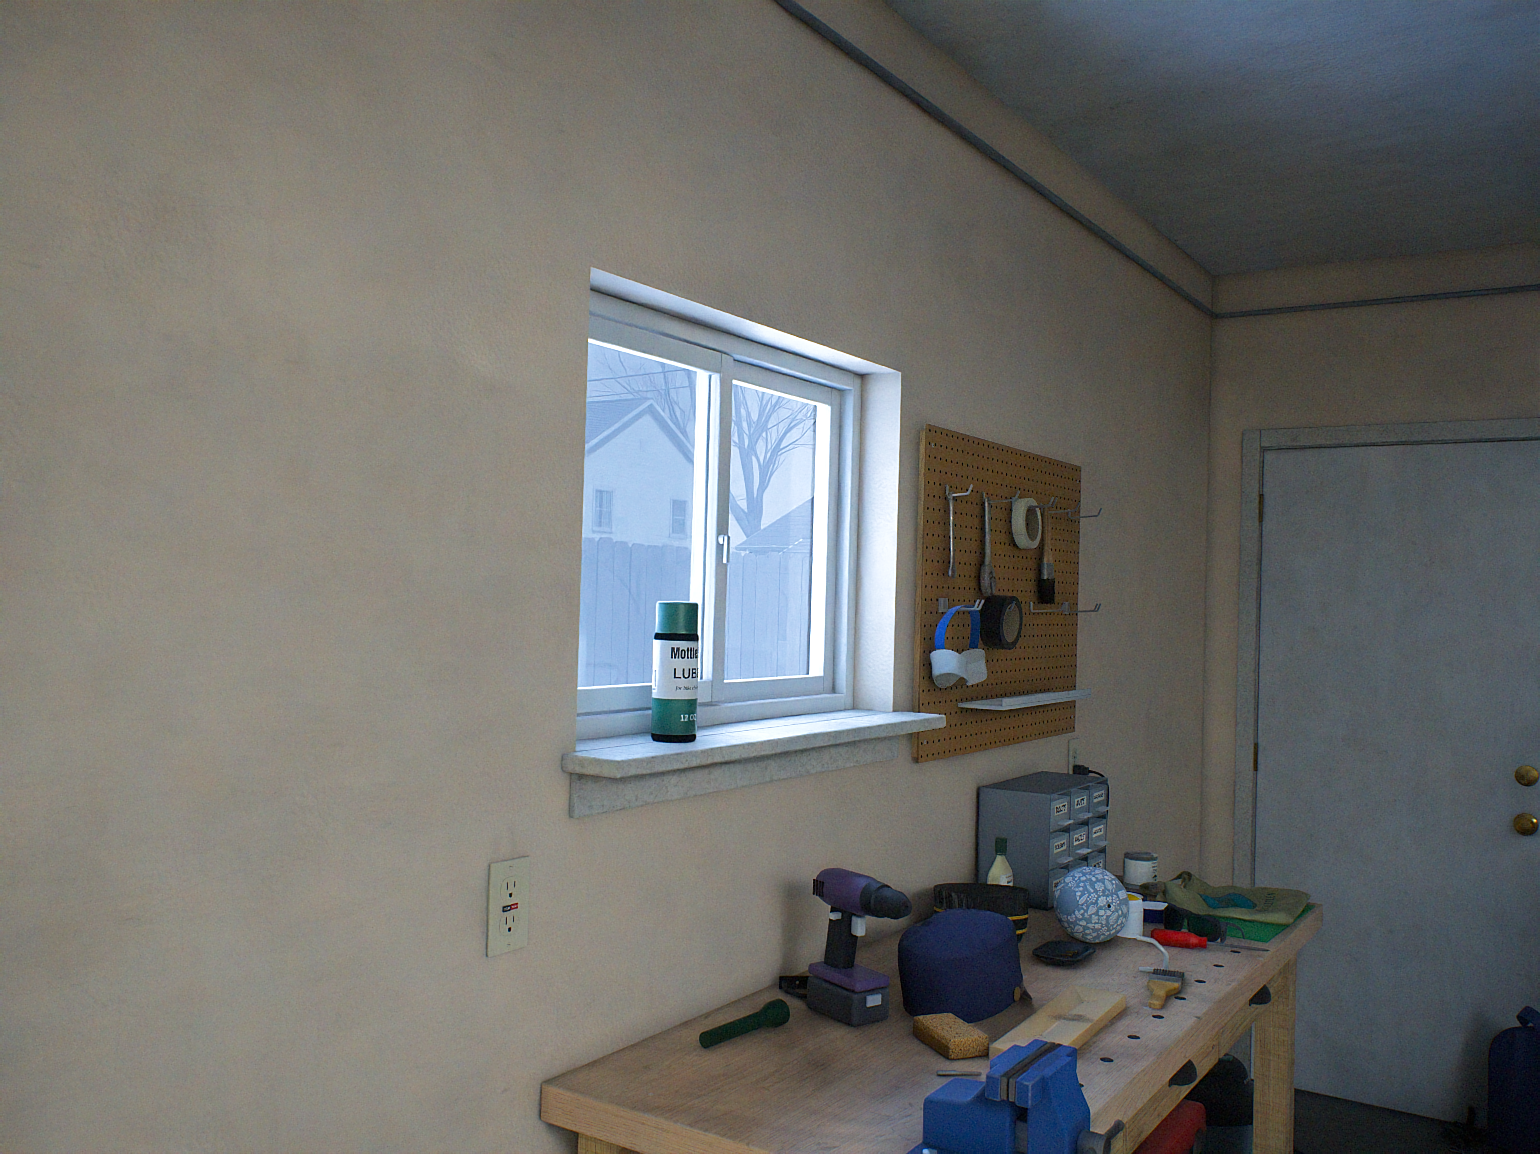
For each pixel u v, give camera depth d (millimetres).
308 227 1391
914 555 2578
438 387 1545
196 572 1288
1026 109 2951
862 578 2553
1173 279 3998
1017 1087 1412
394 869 1500
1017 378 2997
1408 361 4045
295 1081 1392
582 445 1759
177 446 1269
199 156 1285
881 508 2535
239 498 1327
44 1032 1170
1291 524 4216
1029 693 3019
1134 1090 1777
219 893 1314
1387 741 4044
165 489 1259
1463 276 3970
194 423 1284
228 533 1317
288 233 1371
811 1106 1648
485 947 1621
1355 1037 4067
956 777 2753
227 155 1310
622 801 1820
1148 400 3808
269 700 1359
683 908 1961
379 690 1478
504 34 1628
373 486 1468
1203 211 3673
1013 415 2980
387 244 1479
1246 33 2530
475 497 1597
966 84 2748
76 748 1191
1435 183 3378
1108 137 3113
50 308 1166
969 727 2746
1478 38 2523
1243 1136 3092
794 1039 1896
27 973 1157
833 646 2545
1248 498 4280
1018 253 2992
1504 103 2839
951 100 2689
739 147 2057
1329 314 4173
